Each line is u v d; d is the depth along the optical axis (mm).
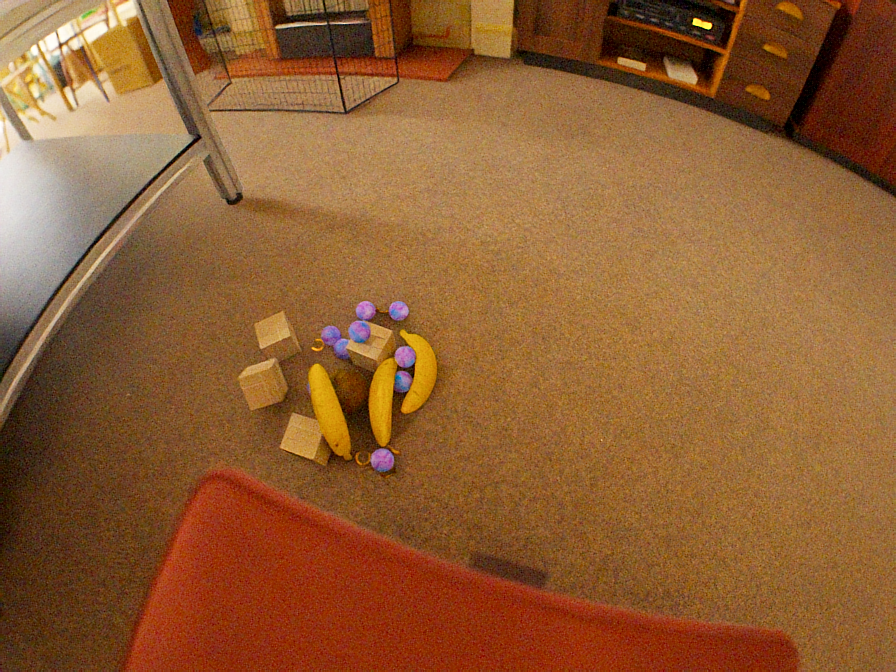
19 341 478
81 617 441
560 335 739
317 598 206
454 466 620
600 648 191
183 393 687
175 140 763
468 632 199
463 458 627
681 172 1015
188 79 666
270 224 918
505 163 1015
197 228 931
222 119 1259
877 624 384
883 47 670
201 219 949
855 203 1011
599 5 1058
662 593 498
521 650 192
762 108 1098
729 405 653
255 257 863
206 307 793
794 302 774
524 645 194
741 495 566
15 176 854
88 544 518
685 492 579
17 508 529
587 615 207
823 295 786
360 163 1031
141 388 692
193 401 679
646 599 496
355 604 206
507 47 1384
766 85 1022
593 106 1203
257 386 622
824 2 673
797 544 505
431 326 755
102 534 532
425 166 1012
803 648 404
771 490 563
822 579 462
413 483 607
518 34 1254
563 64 1331
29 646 377
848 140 1020
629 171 1006
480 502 590
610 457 618
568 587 517
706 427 634
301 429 589
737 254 849
